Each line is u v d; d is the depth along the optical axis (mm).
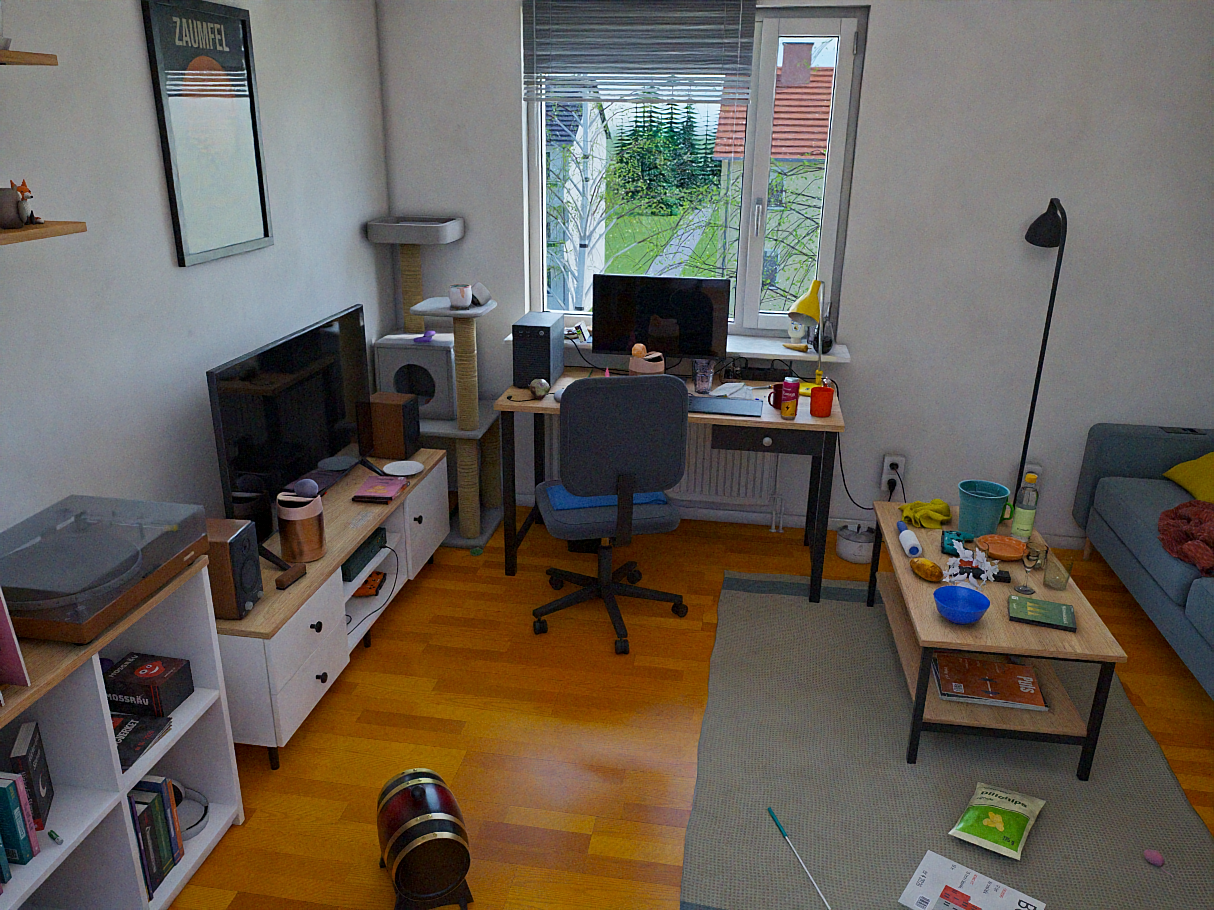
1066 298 3697
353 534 2944
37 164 2058
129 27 2321
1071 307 3705
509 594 3577
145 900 2025
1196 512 3072
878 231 3728
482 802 2492
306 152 3260
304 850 2321
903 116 3571
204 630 2203
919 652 2942
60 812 1856
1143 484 3580
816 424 3274
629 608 3488
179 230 2547
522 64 3750
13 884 1682
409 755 2671
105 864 1991
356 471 3463
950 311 3786
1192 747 2756
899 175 3645
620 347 3708
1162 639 3333
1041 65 3438
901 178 3647
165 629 2221
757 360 3985
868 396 3959
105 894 2023
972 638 2511
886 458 3994
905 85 3534
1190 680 3089
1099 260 3630
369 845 2340
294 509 2689
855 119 3685
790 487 4154
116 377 2363
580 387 2857
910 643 2992
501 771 2611
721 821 2428
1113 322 3699
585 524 3098
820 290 3909
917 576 2849
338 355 3133
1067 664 3161
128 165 2352
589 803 2494
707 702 2921
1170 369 3723
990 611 2652
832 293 3927
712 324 3616
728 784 2563
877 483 4082
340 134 3511
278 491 2791
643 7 3562
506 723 2817
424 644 3231
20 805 1703
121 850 1969
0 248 1973
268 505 2738
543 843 2355
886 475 4020
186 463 2685
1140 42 3362
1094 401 3814
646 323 3657
